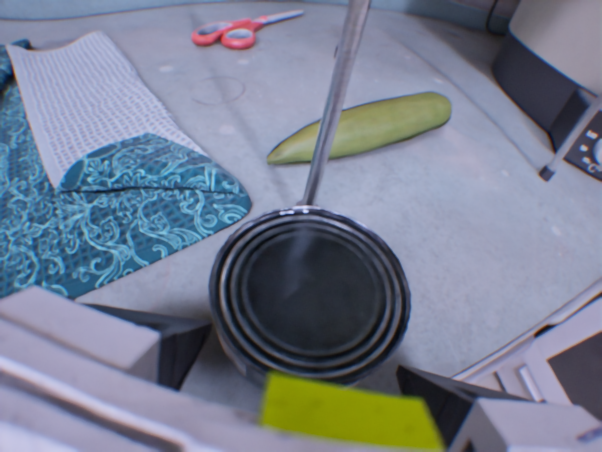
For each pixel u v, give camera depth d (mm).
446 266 194
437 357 158
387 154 253
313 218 161
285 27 404
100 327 70
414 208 220
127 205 183
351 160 241
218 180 188
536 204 251
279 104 274
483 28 656
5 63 255
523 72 355
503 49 403
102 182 174
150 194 190
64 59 288
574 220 250
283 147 208
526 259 209
